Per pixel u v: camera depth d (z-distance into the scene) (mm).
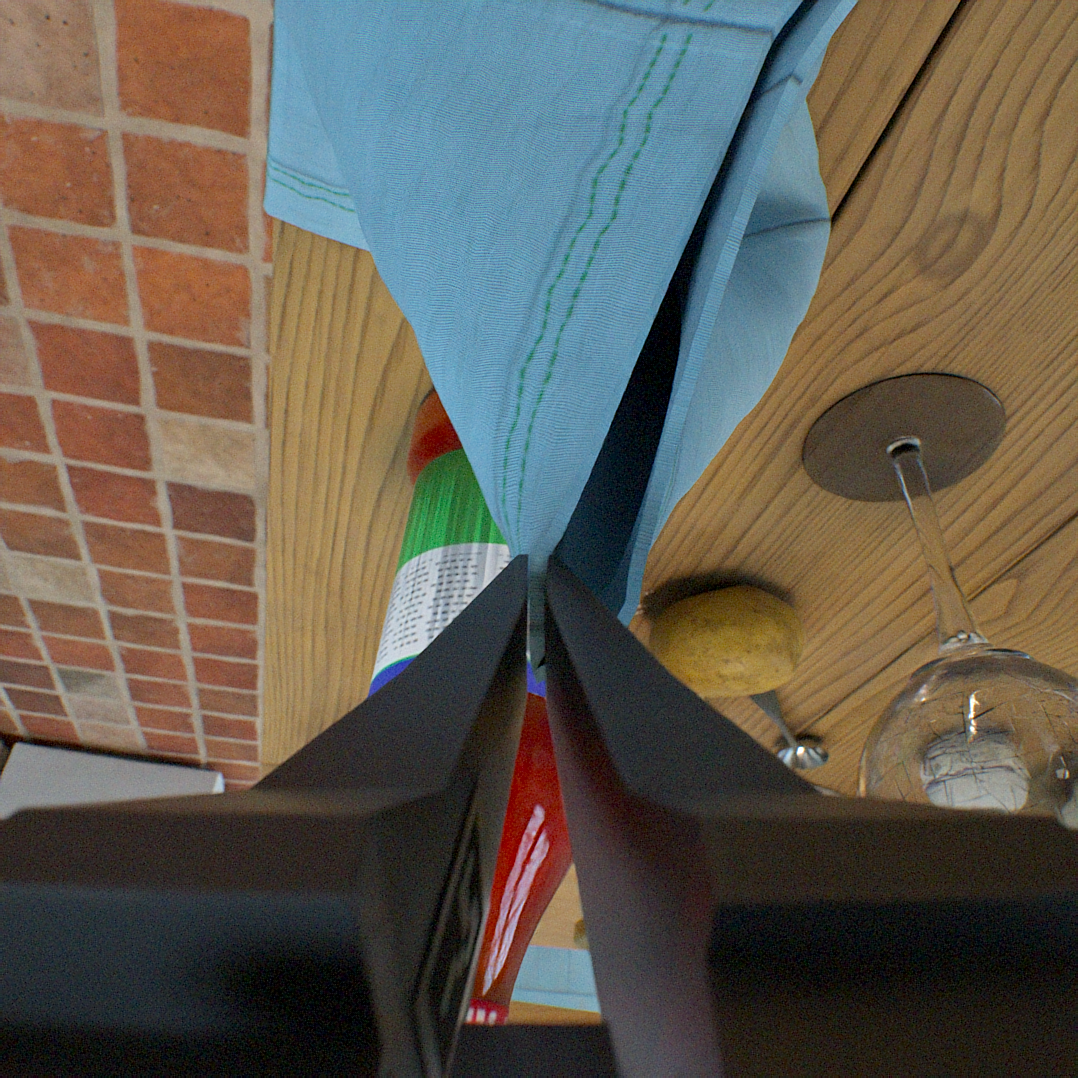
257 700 2301
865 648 506
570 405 129
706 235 145
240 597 1886
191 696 2303
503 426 137
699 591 467
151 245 1169
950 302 309
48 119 1022
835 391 347
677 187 136
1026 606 463
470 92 157
